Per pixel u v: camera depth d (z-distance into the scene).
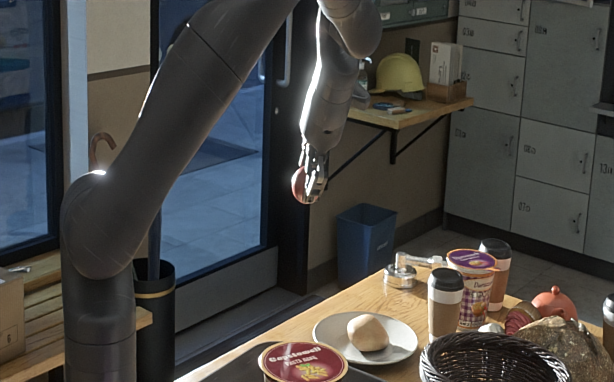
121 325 1.125
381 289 1.856
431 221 5.416
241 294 4.300
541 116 4.921
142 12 3.318
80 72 3.181
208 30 1.076
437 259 1.863
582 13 4.692
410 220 5.213
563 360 1.461
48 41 3.205
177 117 1.075
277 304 4.340
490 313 1.781
